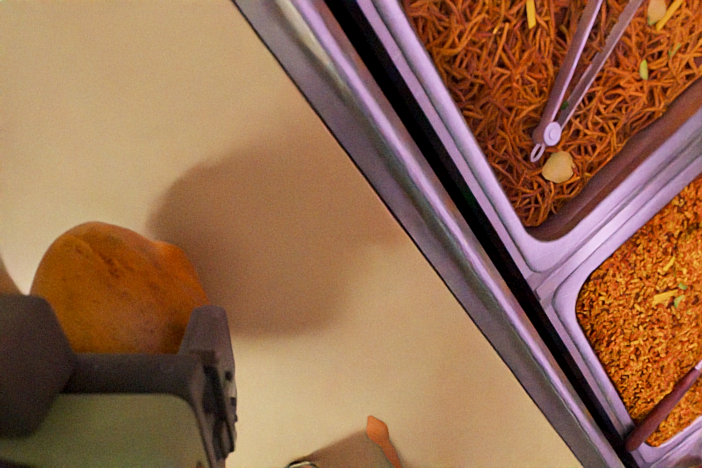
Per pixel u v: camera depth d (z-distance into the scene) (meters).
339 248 0.275
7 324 0.100
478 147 0.337
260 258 0.266
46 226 0.229
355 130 0.250
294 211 0.257
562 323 0.444
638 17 0.347
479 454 0.402
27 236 0.229
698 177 0.403
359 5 0.276
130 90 0.211
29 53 0.196
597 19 0.341
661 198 0.401
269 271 0.271
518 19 0.327
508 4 0.319
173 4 0.200
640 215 0.404
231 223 0.252
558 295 0.425
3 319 0.101
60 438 0.104
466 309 0.321
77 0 0.192
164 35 0.205
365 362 0.321
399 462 0.375
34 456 0.100
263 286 0.274
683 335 0.503
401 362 0.330
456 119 0.322
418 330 0.320
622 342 0.466
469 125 0.358
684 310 0.465
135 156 0.224
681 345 0.512
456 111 0.320
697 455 0.654
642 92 0.378
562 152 0.384
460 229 0.291
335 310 0.295
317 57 0.228
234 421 0.174
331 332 0.302
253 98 0.225
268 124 0.233
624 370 0.500
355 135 0.245
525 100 0.354
